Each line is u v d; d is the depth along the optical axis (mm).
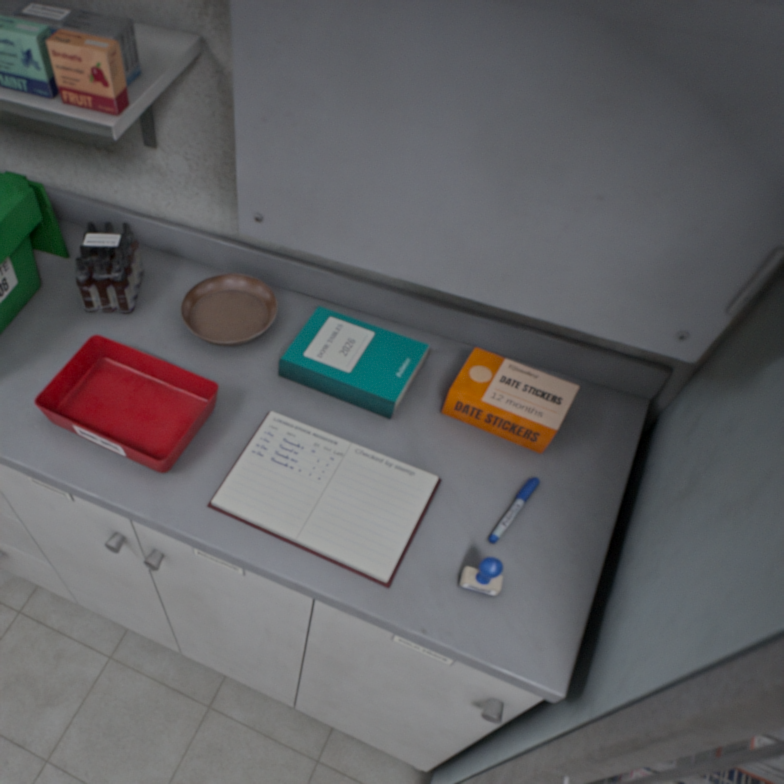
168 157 1075
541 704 1000
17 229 1047
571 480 958
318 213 733
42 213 1103
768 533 574
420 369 1070
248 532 943
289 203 740
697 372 954
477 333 1063
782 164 508
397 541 911
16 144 1205
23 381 1100
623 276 636
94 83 776
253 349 1109
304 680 1366
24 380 1101
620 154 552
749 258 573
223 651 1477
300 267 1117
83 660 1812
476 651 845
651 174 554
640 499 958
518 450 987
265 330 1128
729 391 803
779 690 479
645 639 730
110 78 761
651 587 777
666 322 654
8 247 1044
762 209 538
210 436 1027
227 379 1080
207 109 973
